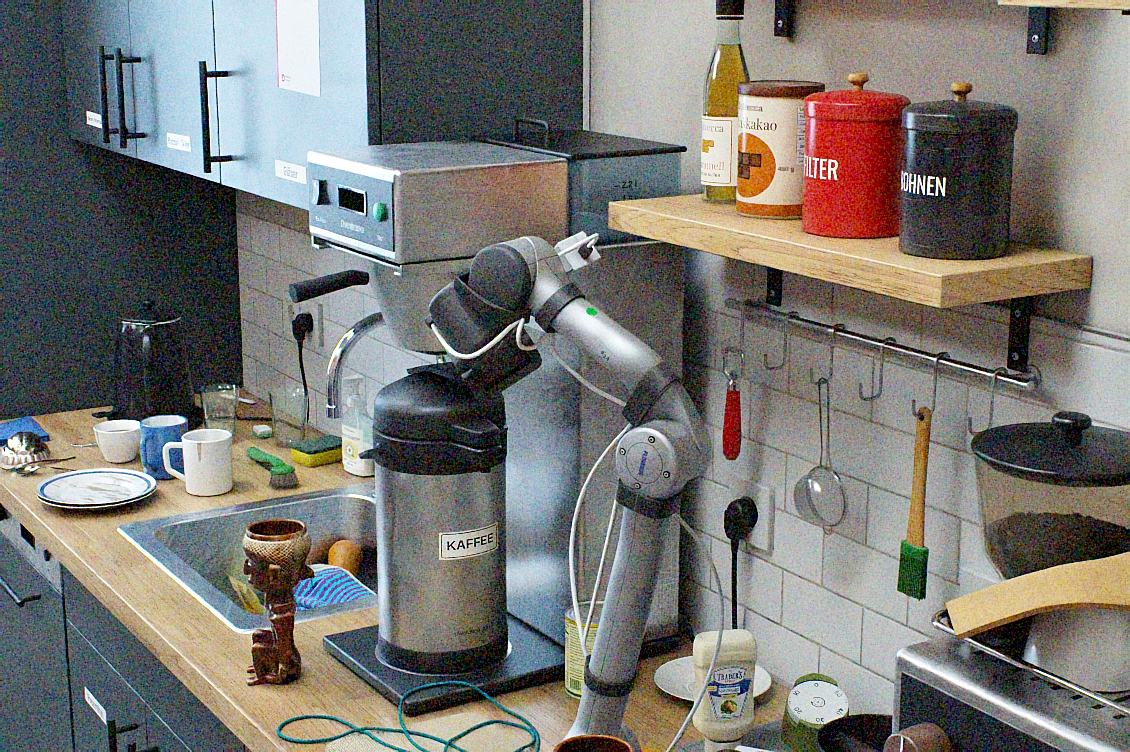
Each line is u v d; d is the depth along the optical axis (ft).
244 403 11.777
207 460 9.721
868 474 6.690
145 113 9.907
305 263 11.012
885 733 6.045
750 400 7.264
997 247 5.597
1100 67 5.543
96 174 11.357
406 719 6.965
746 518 7.243
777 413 7.121
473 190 6.639
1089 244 5.670
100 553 8.861
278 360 11.591
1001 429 5.131
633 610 5.505
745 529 7.344
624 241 7.090
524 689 7.249
